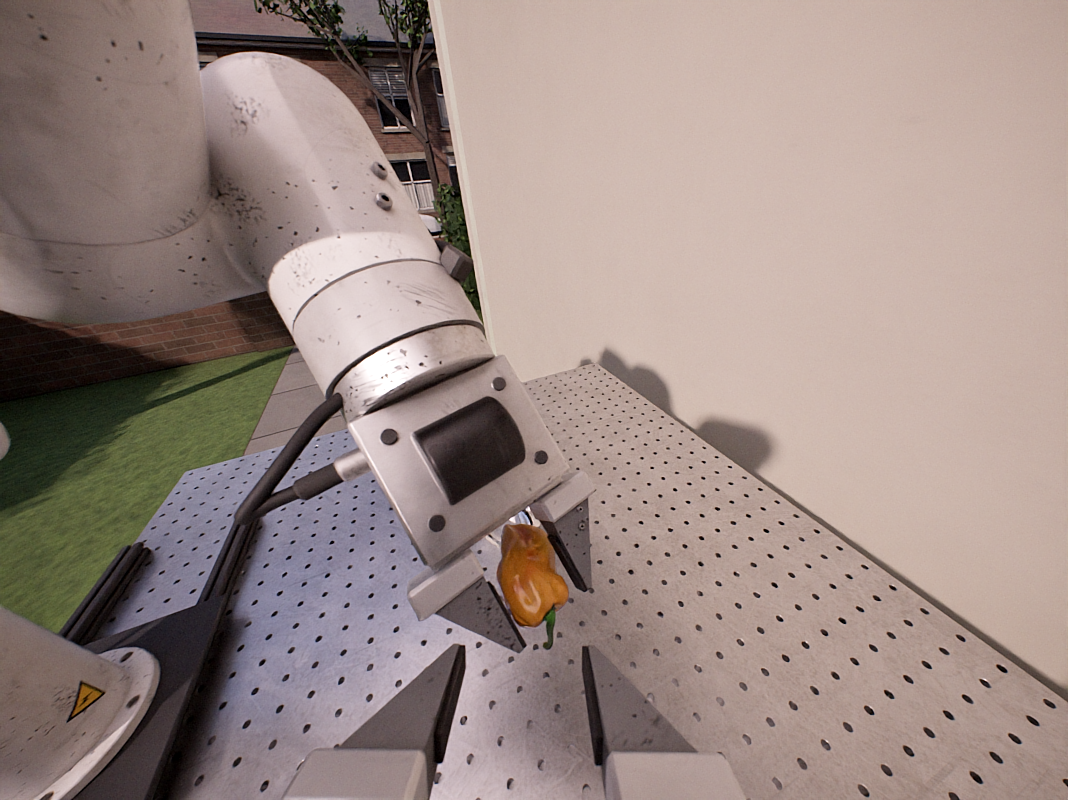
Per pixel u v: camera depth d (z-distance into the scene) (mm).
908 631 313
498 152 1381
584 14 756
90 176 85
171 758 281
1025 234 332
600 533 426
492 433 124
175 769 275
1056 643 393
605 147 817
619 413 643
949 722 262
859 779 241
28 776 237
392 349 119
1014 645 425
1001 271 351
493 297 2058
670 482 488
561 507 152
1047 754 245
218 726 296
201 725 298
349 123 137
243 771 271
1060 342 332
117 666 302
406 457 125
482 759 265
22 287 103
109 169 86
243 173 121
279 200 119
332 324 118
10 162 77
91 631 369
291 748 280
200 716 303
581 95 840
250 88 121
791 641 314
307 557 432
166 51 80
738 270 605
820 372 533
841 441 534
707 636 322
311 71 135
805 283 515
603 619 342
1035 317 341
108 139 82
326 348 120
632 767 75
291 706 303
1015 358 359
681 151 638
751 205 553
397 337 119
